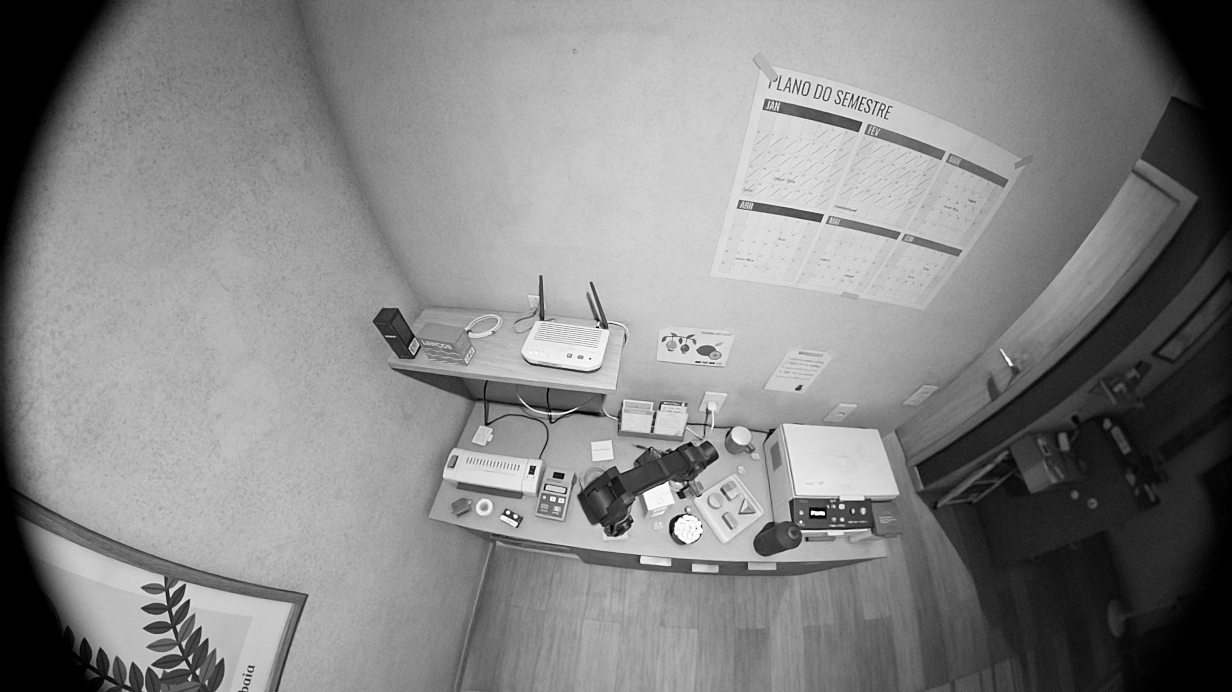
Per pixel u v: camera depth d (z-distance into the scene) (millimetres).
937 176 457
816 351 858
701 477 1090
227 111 269
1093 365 755
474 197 614
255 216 374
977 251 546
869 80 375
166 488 243
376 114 477
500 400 1259
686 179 554
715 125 476
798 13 328
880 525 818
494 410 1236
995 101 327
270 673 324
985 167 415
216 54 211
